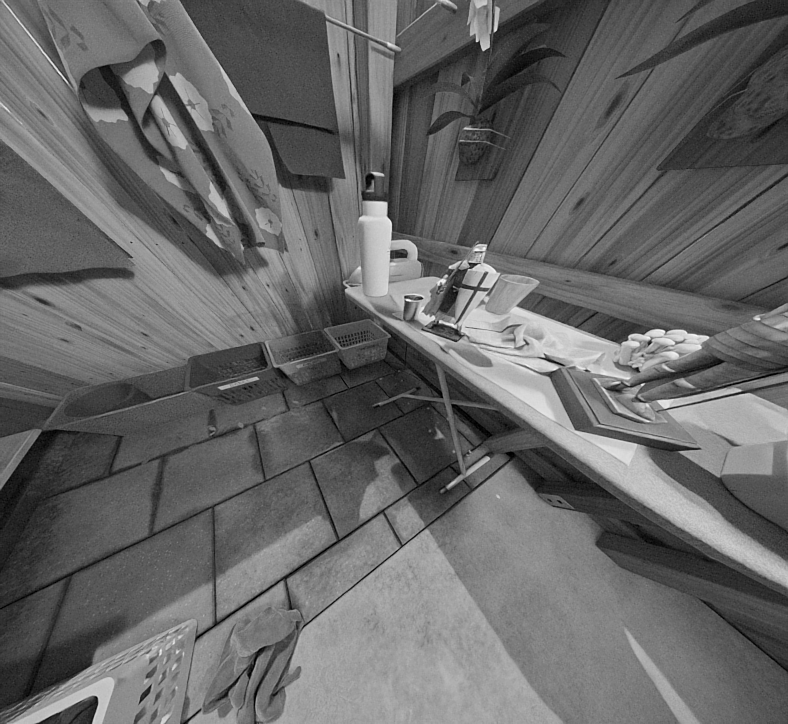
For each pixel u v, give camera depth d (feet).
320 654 1.663
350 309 4.213
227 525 2.285
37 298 2.021
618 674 1.653
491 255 1.871
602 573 2.116
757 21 0.673
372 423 3.433
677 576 1.683
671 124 0.962
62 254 1.652
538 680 1.615
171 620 1.763
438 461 2.972
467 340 1.147
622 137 1.084
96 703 1.350
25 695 1.479
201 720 1.432
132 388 2.891
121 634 1.696
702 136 0.896
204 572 1.995
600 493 1.963
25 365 2.411
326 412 3.569
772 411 0.818
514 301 1.320
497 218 1.771
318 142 1.859
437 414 3.645
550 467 2.630
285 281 3.078
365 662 1.643
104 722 1.085
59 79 1.299
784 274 0.921
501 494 2.662
